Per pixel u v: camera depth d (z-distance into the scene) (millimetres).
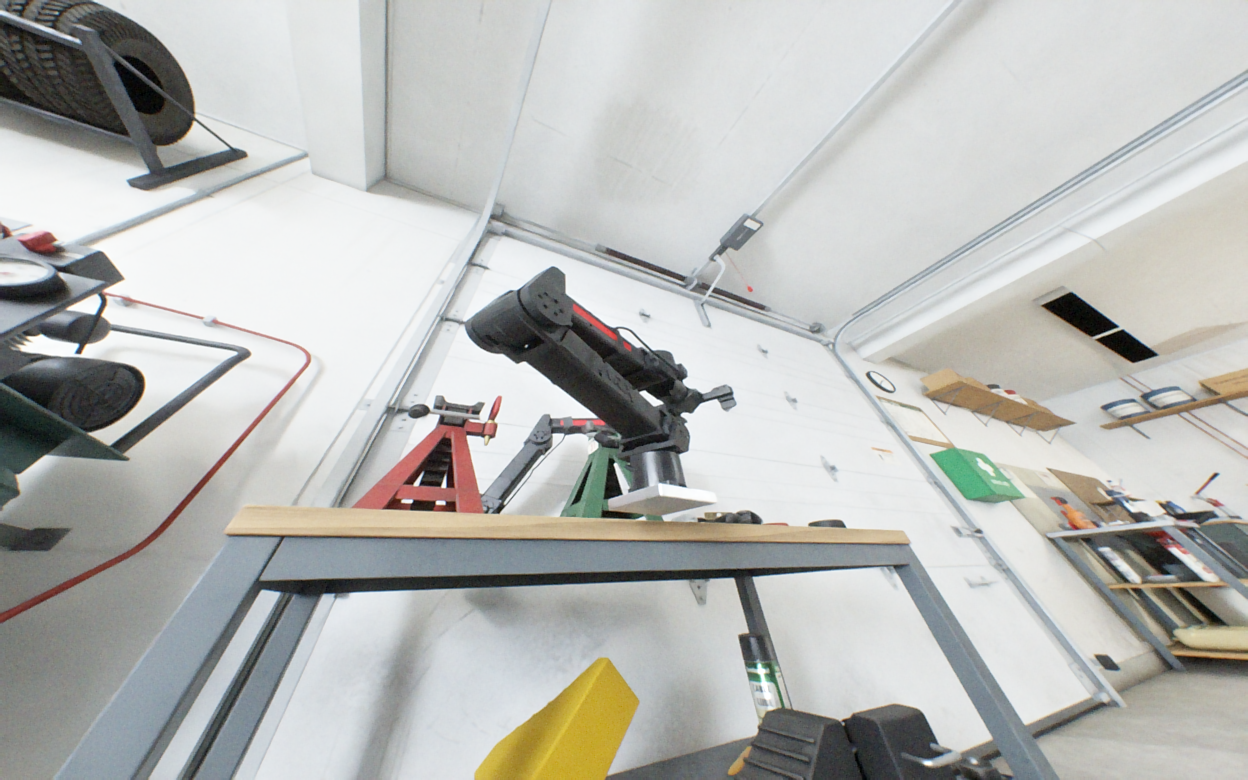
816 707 917
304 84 1412
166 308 949
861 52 1598
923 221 2370
